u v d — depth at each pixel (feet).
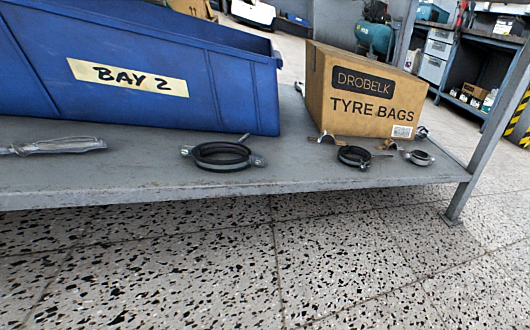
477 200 3.395
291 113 2.145
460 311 1.734
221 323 1.212
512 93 1.869
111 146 1.098
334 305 1.475
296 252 1.707
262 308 1.331
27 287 1.091
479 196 3.532
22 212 1.349
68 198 0.860
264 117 1.553
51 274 1.158
